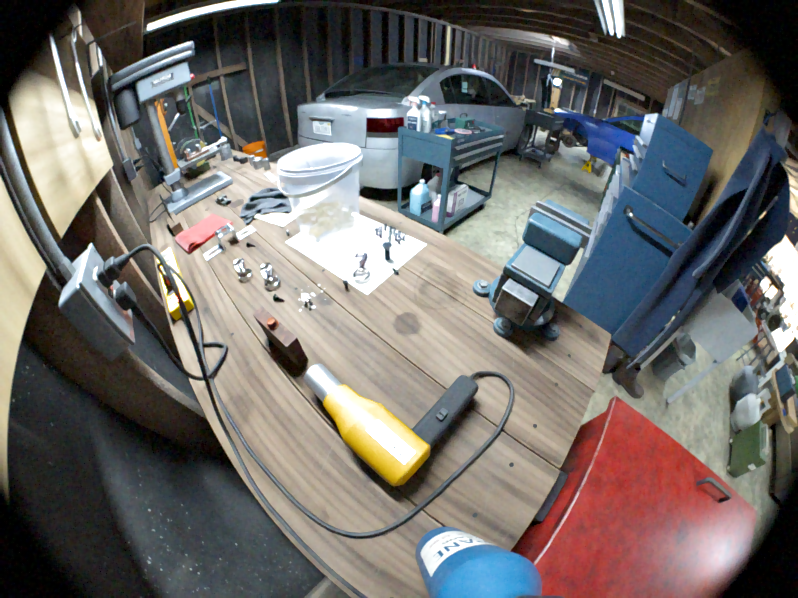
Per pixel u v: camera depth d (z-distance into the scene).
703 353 1.297
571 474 0.334
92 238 0.322
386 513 0.276
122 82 0.340
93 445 0.132
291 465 0.313
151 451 0.250
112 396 0.215
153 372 0.296
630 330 1.119
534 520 0.300
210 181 0.938
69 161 0.150
